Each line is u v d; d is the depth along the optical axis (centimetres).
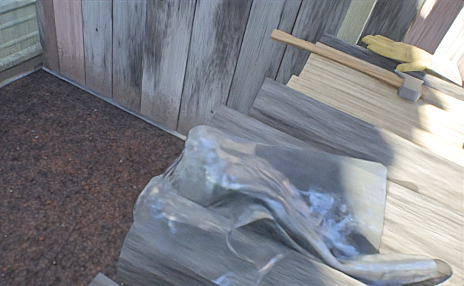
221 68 166.0
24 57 205.8
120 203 164.2
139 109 203.2
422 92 81.9
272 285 34.4
